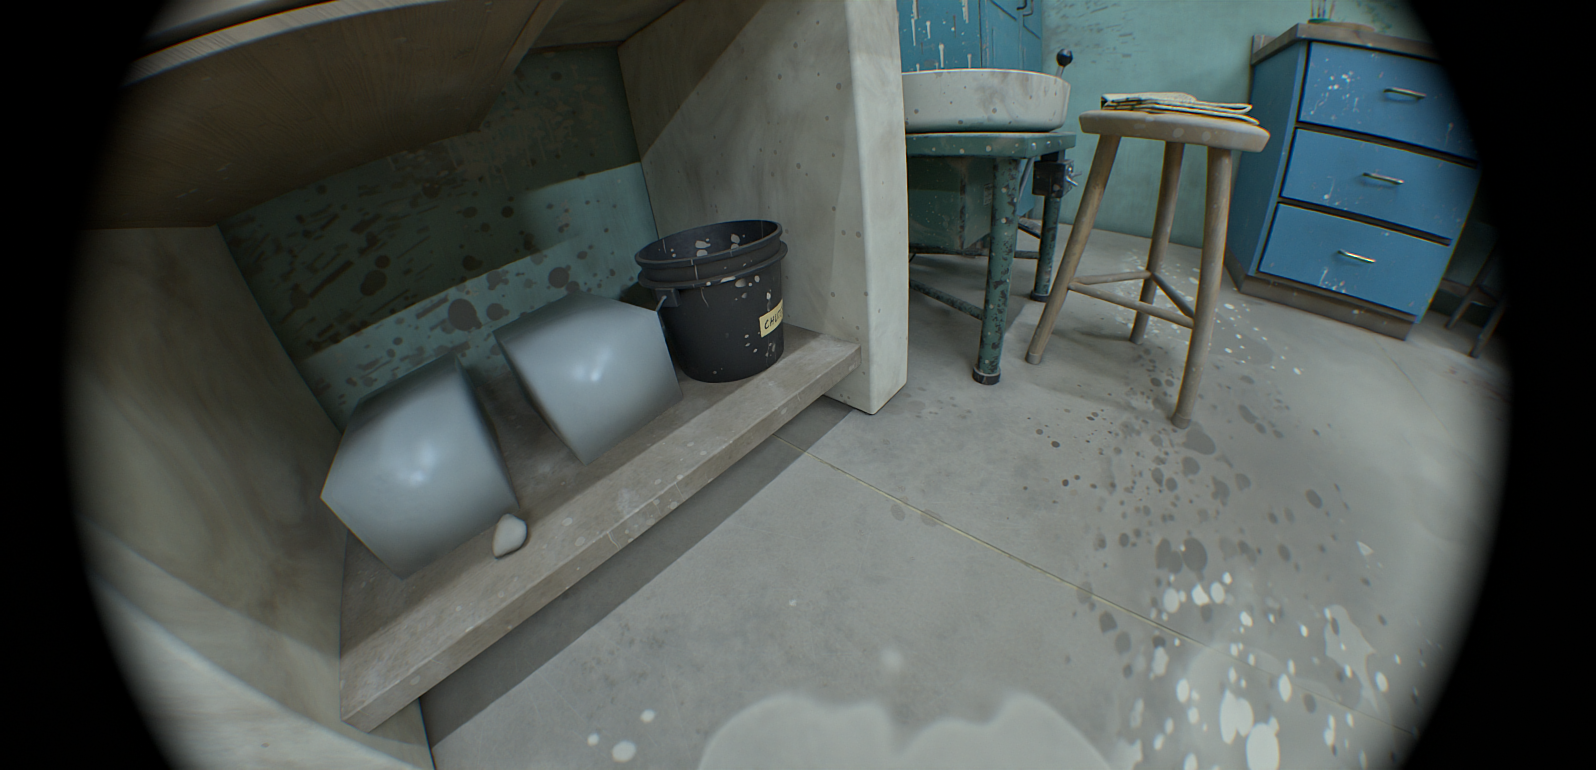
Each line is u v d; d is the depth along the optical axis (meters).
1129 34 1.070
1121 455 0.515
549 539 0.371
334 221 0.437
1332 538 0.298
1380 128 0.424
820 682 0.348
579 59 0.635
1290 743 0.172
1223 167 0.372
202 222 0.253
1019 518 0.469
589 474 0.451
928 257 1.368
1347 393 0.479
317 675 0.206
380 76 0.205
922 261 1.337
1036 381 0.701
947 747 0.277
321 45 0.130
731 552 0.496
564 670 0.371
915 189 0.684
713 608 0.431
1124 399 0.615
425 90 0.275
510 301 0.702
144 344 0.152
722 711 0.332
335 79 0.173
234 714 0.122
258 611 0.182
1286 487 0.382
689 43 0.549
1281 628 0.253
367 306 0.511
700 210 0.743
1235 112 0.333
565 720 0.323
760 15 0.446
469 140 0.553
